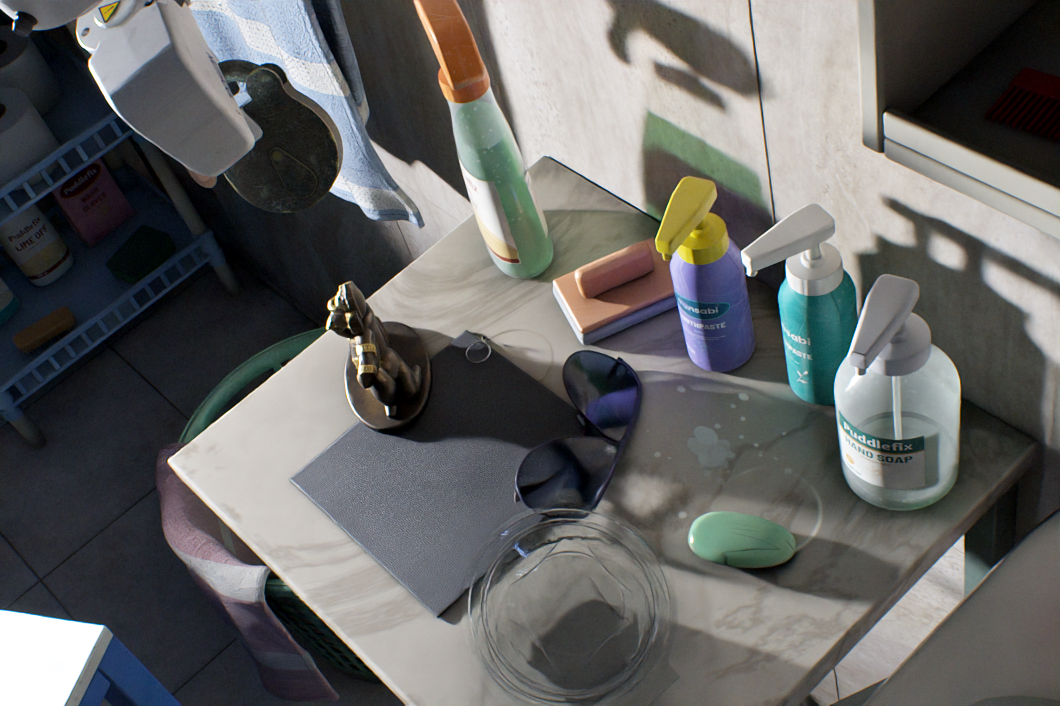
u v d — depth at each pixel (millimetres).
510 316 1095
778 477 953
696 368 1024
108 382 2331
